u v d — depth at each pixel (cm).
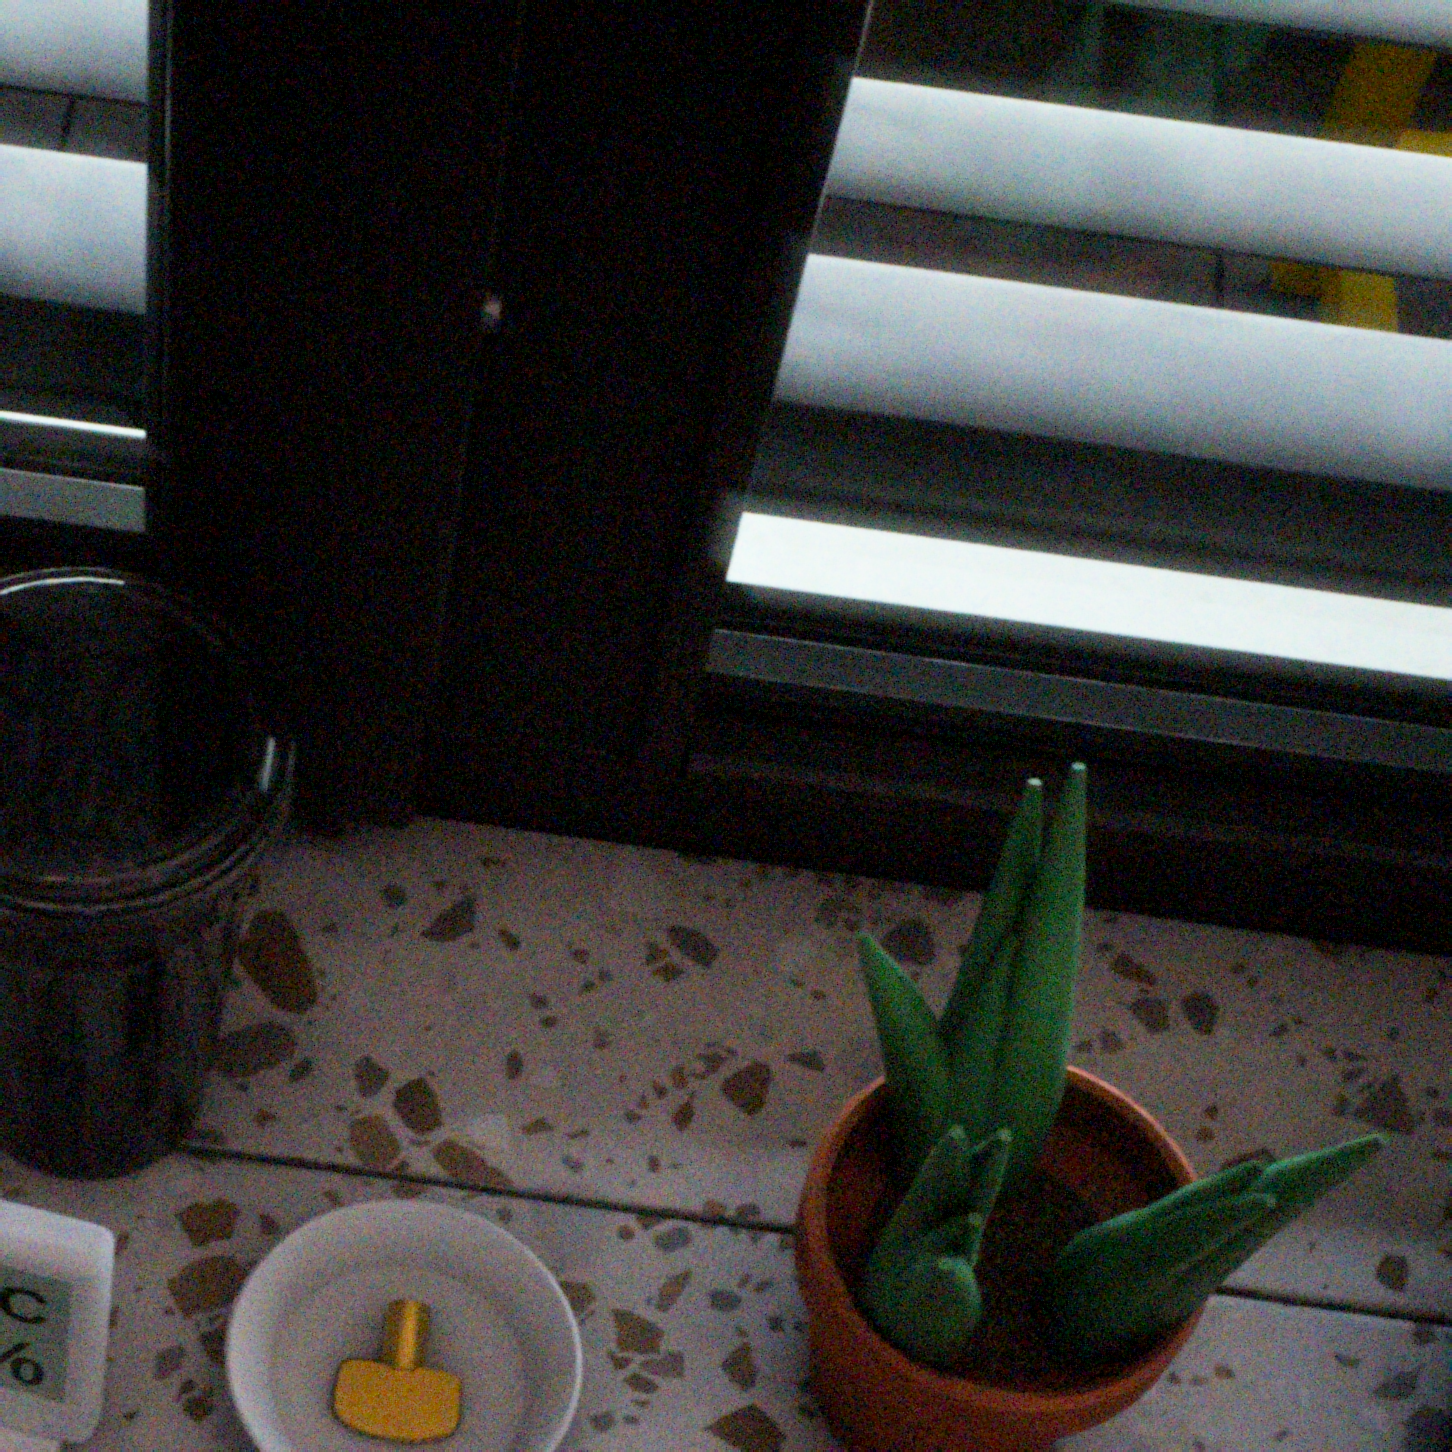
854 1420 82.4
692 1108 89.5
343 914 91.8
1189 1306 76.5
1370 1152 69.6
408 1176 88.2
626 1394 85.3
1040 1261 80.2
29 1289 78.1
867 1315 77.2
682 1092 89.7
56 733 74.6
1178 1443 85.5
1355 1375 86.7
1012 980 75.9
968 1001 76.8
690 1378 85.6
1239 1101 90.5
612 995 91.0
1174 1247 72.7
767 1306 86.7
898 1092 78.3
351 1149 88.3
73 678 75.4
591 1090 89.6
